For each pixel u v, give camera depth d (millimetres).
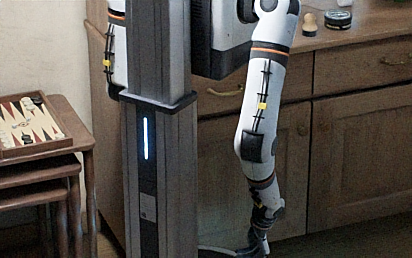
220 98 3447
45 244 3760
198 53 2804
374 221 4067
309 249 3907
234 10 2764
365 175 3789
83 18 3656
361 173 3779
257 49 2738
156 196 2904
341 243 3940
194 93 2838
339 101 3620
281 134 3596
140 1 2708
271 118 2745
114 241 3952
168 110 2769
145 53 2762
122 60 3060
